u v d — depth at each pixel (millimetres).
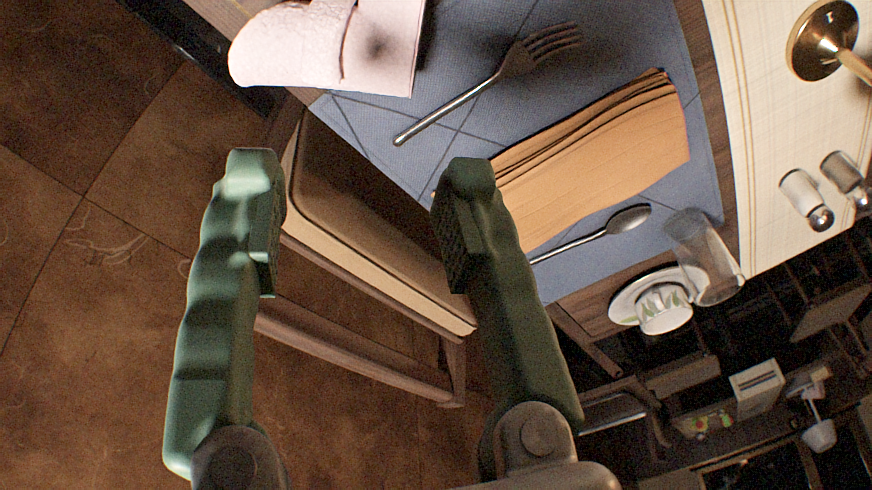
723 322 2117
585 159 372
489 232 128
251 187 113
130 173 635
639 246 523
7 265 397
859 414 1948
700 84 335
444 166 393
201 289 92
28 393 365
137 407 491
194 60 868
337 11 218
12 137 447
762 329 2687
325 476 717
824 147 400
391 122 348
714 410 1623
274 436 672
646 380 2087
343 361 435
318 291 950
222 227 105
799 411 2234
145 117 704
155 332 570
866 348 2096
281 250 903
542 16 282
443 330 576
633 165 383
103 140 603
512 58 303
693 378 2052
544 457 81
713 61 315
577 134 351
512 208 412
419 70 312
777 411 2337
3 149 430
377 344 489
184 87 825
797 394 1784
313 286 943
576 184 398
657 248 531
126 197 613
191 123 809
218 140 864
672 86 301
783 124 372
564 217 439
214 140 853
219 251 100
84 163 557
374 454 852
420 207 664
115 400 467
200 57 886
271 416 688
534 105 346
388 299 499
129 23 730
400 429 962
